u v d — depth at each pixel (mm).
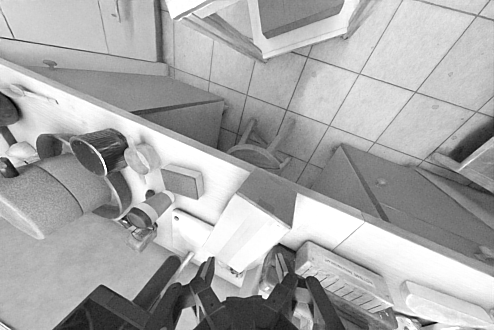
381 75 809
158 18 992
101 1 685
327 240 357
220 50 983
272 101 1032
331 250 368
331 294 351
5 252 514
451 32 675
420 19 684
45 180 388
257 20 740
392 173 731
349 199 609
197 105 800
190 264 637
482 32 651
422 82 775
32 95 417
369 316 345
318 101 951
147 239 562
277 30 681
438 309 315
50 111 447
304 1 593
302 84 935
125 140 395
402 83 799
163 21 1004
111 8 723
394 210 447
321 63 861
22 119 515
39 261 519
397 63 771
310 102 967
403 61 761
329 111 959
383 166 784
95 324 279
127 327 287
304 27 701
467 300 318
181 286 141
